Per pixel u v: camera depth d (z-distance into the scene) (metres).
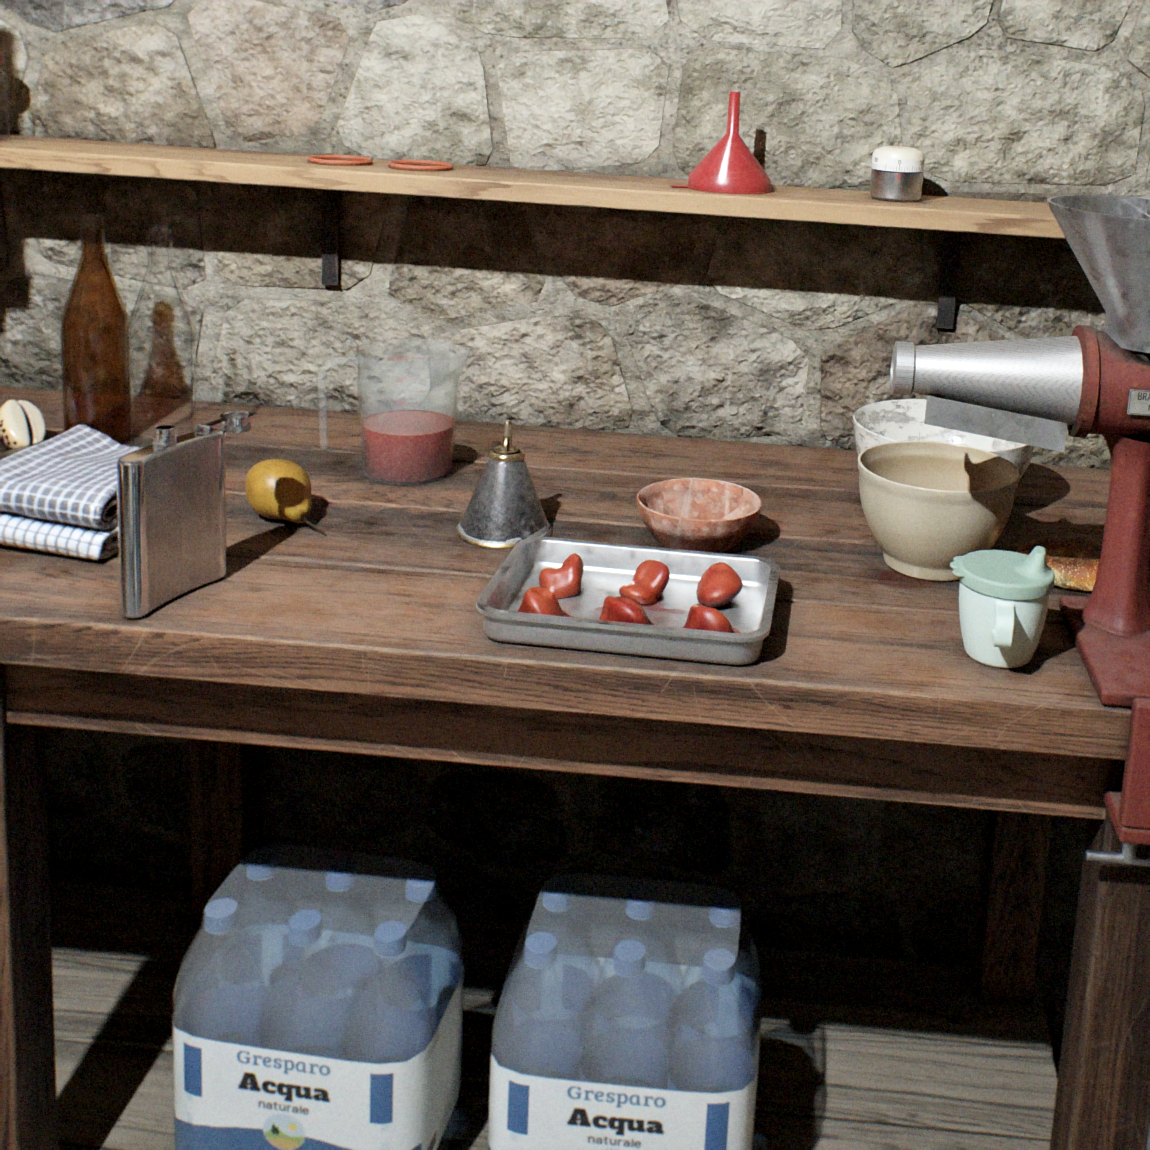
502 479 1.358
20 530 1.248
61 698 1.208
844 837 1.855
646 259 1.733
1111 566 1.206
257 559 1.282
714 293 1.737
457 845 1.898
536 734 1.185
